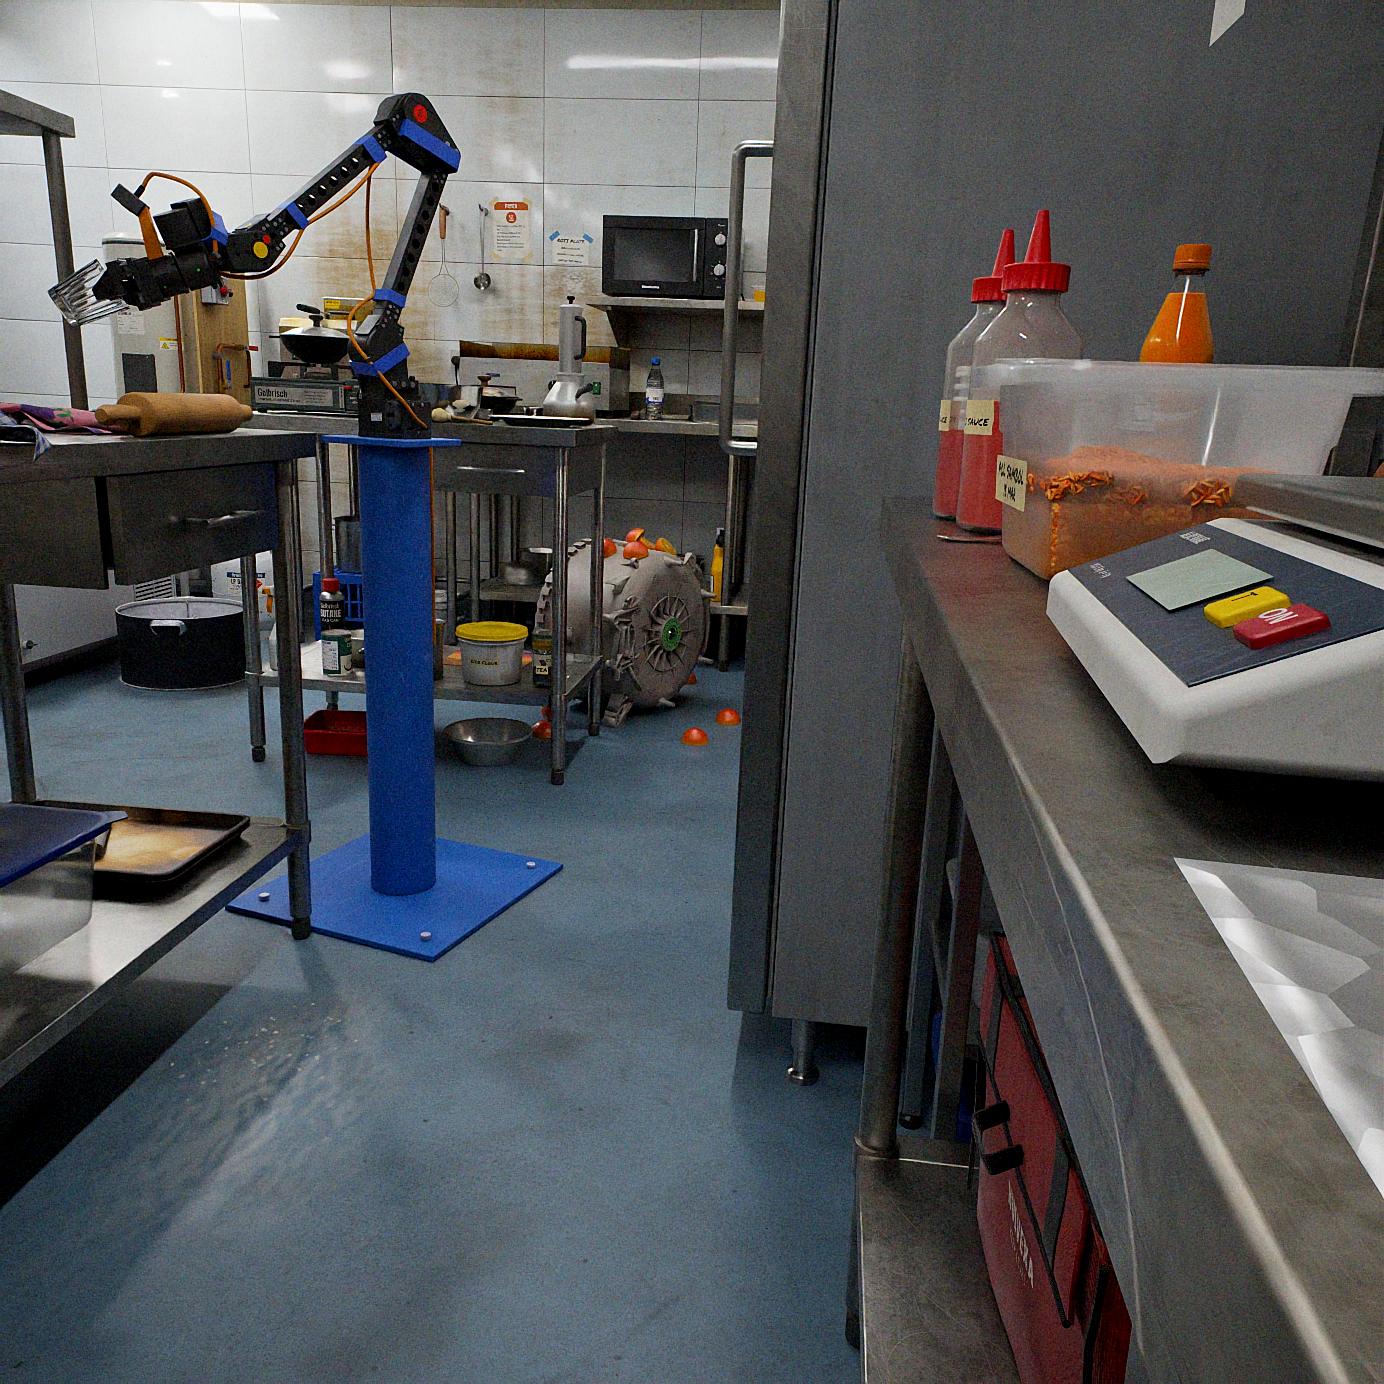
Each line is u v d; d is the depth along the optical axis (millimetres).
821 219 1412
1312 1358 105
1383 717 233
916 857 1104
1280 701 236
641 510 4811
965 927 1201
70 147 4748
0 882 1428
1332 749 236
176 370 4532
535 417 2964
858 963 1624
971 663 377
